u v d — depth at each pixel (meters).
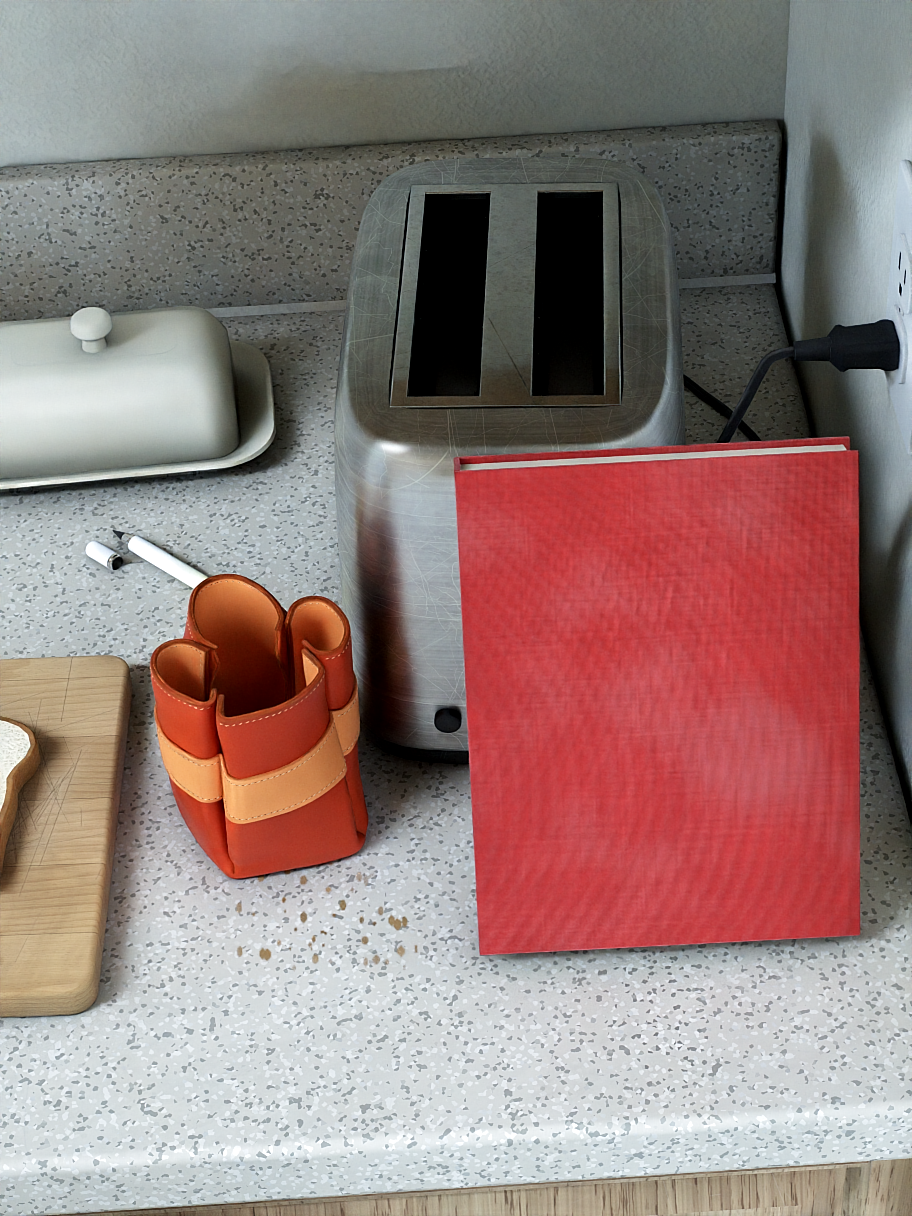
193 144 1.482
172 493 1.409
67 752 1.235
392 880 1.188
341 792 1.180
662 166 1.483
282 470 1.420
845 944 1.149
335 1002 1.135
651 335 1.178
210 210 1.487
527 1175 1.096
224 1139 1.082
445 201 1.277
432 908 1.175
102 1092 1.103
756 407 1.446
